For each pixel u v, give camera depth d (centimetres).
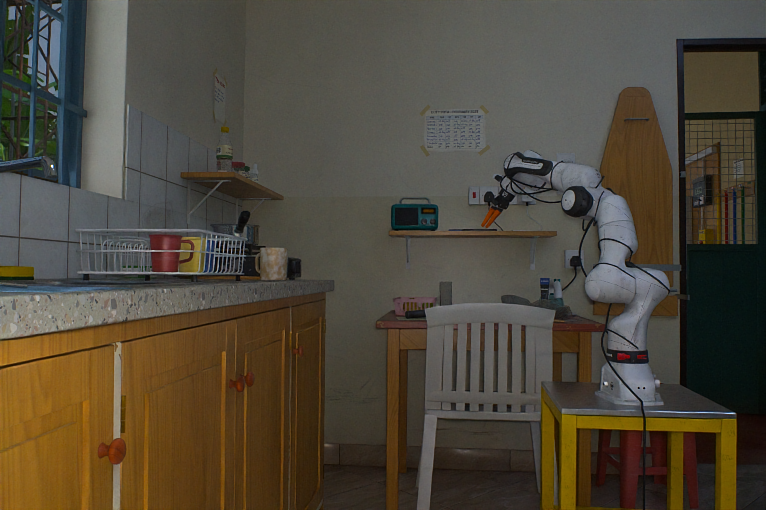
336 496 262.5
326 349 310.4
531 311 222.5
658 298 189.2
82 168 199.4
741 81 456.8
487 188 301.5
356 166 311.9
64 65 185.6
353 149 312.3
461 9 309.1
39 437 66.7
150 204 215.3
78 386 73.8
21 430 64.6
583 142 301.0
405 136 309.9
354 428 307.7
